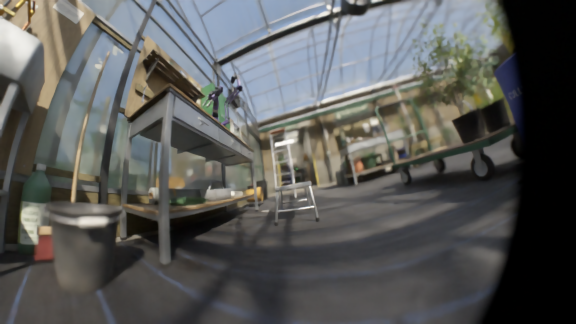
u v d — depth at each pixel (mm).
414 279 121
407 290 114
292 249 580
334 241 516
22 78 223
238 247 731
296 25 2453
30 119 392
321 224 804
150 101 846
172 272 469
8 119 281
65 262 220
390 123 3521
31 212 293
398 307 100
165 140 677
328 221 814
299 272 385
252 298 313
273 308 259
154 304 277
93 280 262
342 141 2706
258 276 422
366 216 627
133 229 916
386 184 1208
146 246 715
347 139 2677
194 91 1836
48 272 223
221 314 261
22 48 207
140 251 631
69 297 186
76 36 645
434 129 2287
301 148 9687
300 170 9377
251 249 680
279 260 508
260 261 533
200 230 1158
